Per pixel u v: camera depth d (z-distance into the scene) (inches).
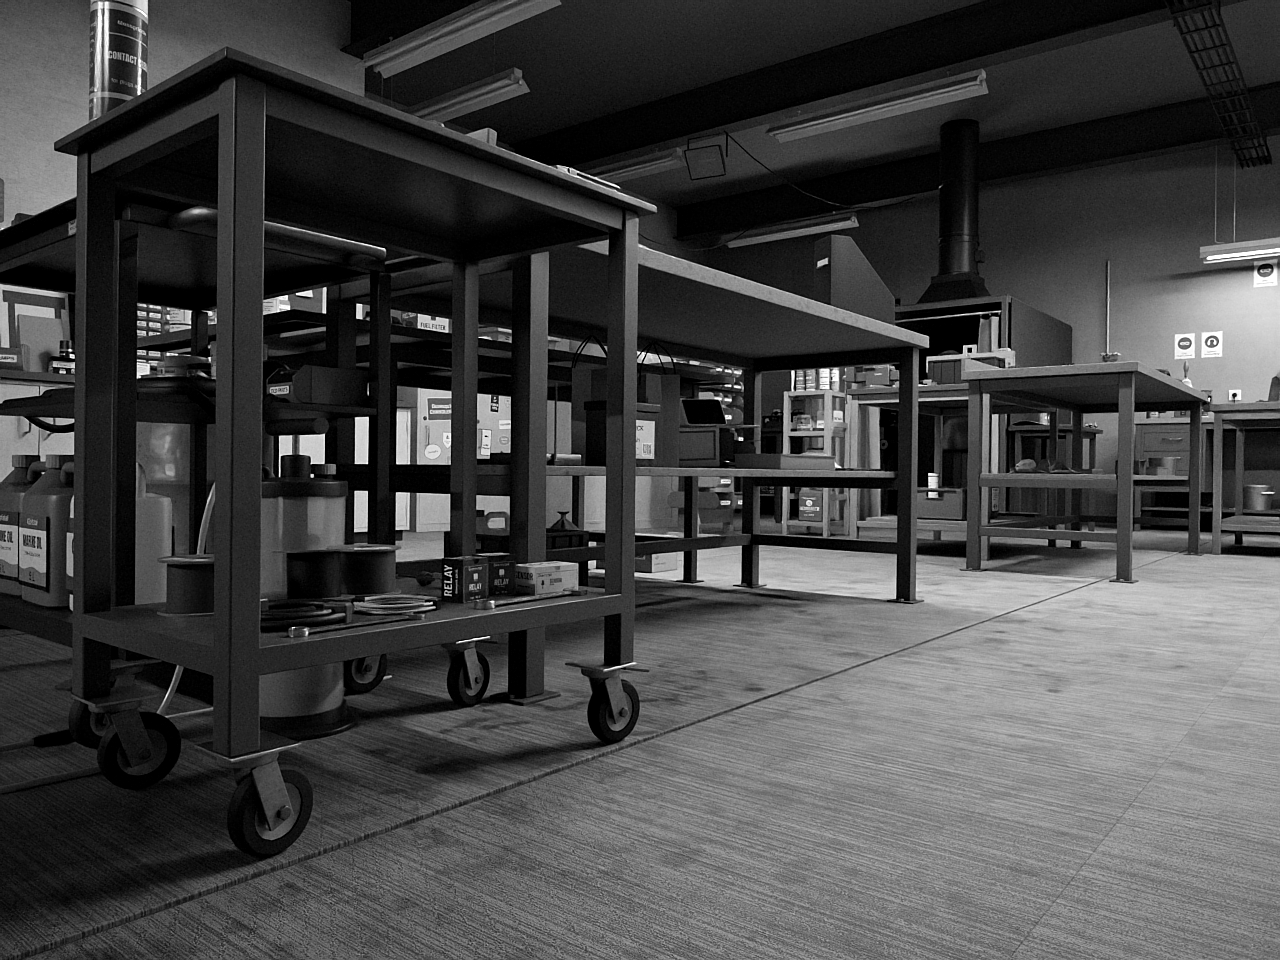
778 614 111.67
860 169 355.40
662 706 67.22
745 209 391.26
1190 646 93.35
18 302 175.52
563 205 52.69
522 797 48.16
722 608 116.09
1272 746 58.70
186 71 38.42
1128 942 33.76
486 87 238.70
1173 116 292.01
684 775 51.96
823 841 42.83
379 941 33.27
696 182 375.51
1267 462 296.29
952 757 55.80
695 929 34.43
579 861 40.33
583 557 109.34
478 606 49.94
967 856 41.30
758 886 38.08
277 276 78.19
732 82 277.37
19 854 40.24
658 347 120.03
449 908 35.85
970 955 32.75
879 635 97.88
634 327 57.52
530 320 68.04
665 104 293.99
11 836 42.17
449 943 33.19
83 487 46.86
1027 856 41.36
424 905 36.07
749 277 418.05
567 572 58.01
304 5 222.08
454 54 261.91
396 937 33.57
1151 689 74.22
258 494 38.51
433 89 286.27
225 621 37.81
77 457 47.32
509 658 69.20
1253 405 200.89
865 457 306.45
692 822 44.99
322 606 47.14
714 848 41.90
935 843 42.73
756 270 415.77
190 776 50.74
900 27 242.06
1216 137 284.70
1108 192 325.64
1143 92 281.81
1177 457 285.68
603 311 98.68
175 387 59.19
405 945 33.01
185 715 62.33
